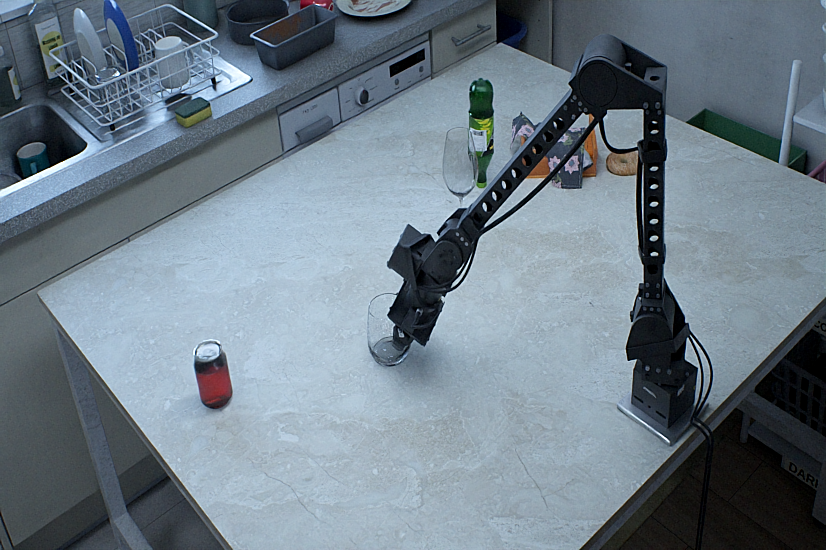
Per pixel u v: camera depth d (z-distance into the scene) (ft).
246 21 9.439
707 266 6.505
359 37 8.946
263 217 7.406
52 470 8.045
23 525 8.021
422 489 5.194
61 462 8.082
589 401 5.608
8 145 8.326
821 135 8.796
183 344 6.298
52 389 7.792
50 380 7.752
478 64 9.190
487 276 6.609
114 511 7.819
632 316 5.332
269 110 8.414
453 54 9.821
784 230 6.752
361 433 5.552
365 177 7.746
